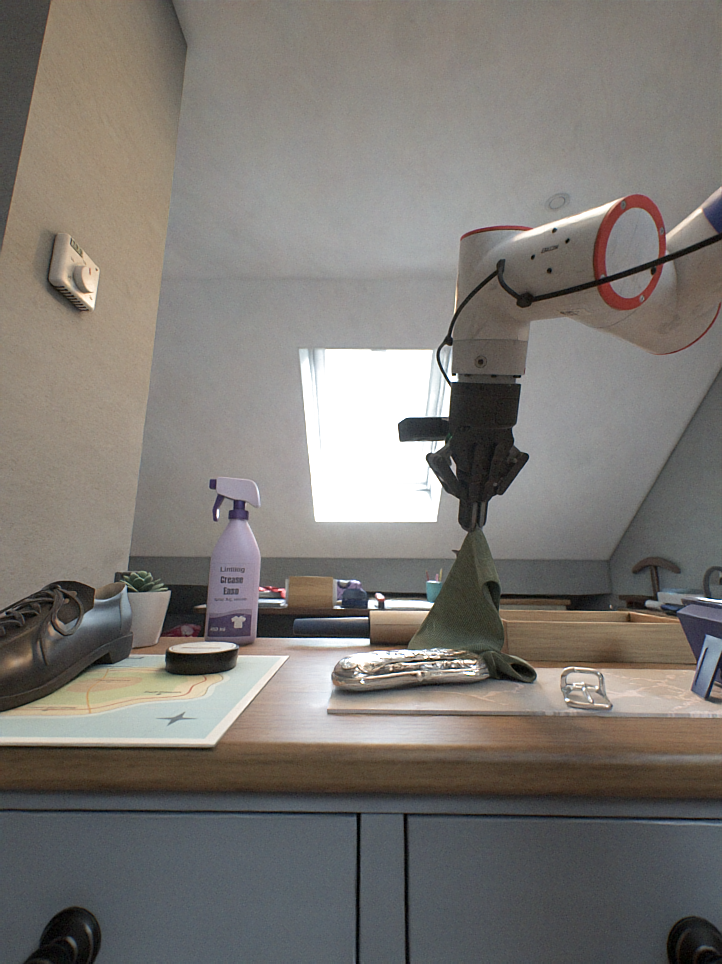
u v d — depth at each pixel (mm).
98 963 263
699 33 1124
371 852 273
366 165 1492
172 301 2153
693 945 256
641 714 333
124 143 857
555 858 272
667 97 1274
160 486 2961
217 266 1996
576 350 2297
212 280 2087
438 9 1078
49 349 656
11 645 362
